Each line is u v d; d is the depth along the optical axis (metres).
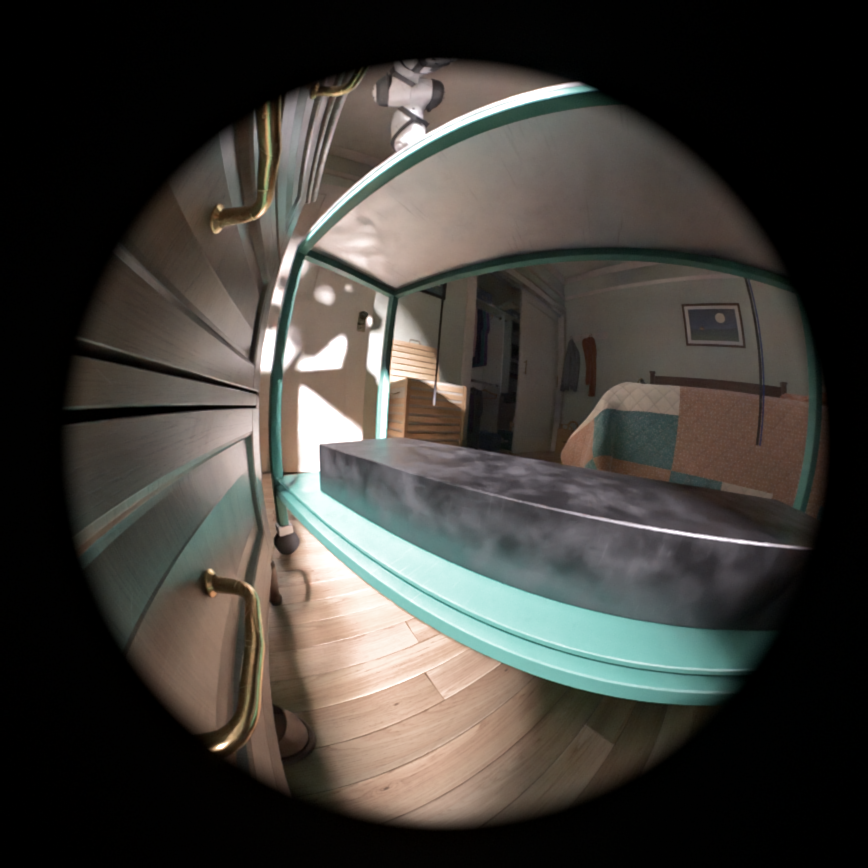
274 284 0.258
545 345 2.604
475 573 0.229
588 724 0.124
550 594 0.180
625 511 0.166
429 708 0.182
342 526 0.301
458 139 0.132
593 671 0.103
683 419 0.495
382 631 0.318
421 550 0.268
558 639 0.132
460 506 0.232
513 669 0.248
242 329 0.176
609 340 2.275
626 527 0.143
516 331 2.824
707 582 0.092
